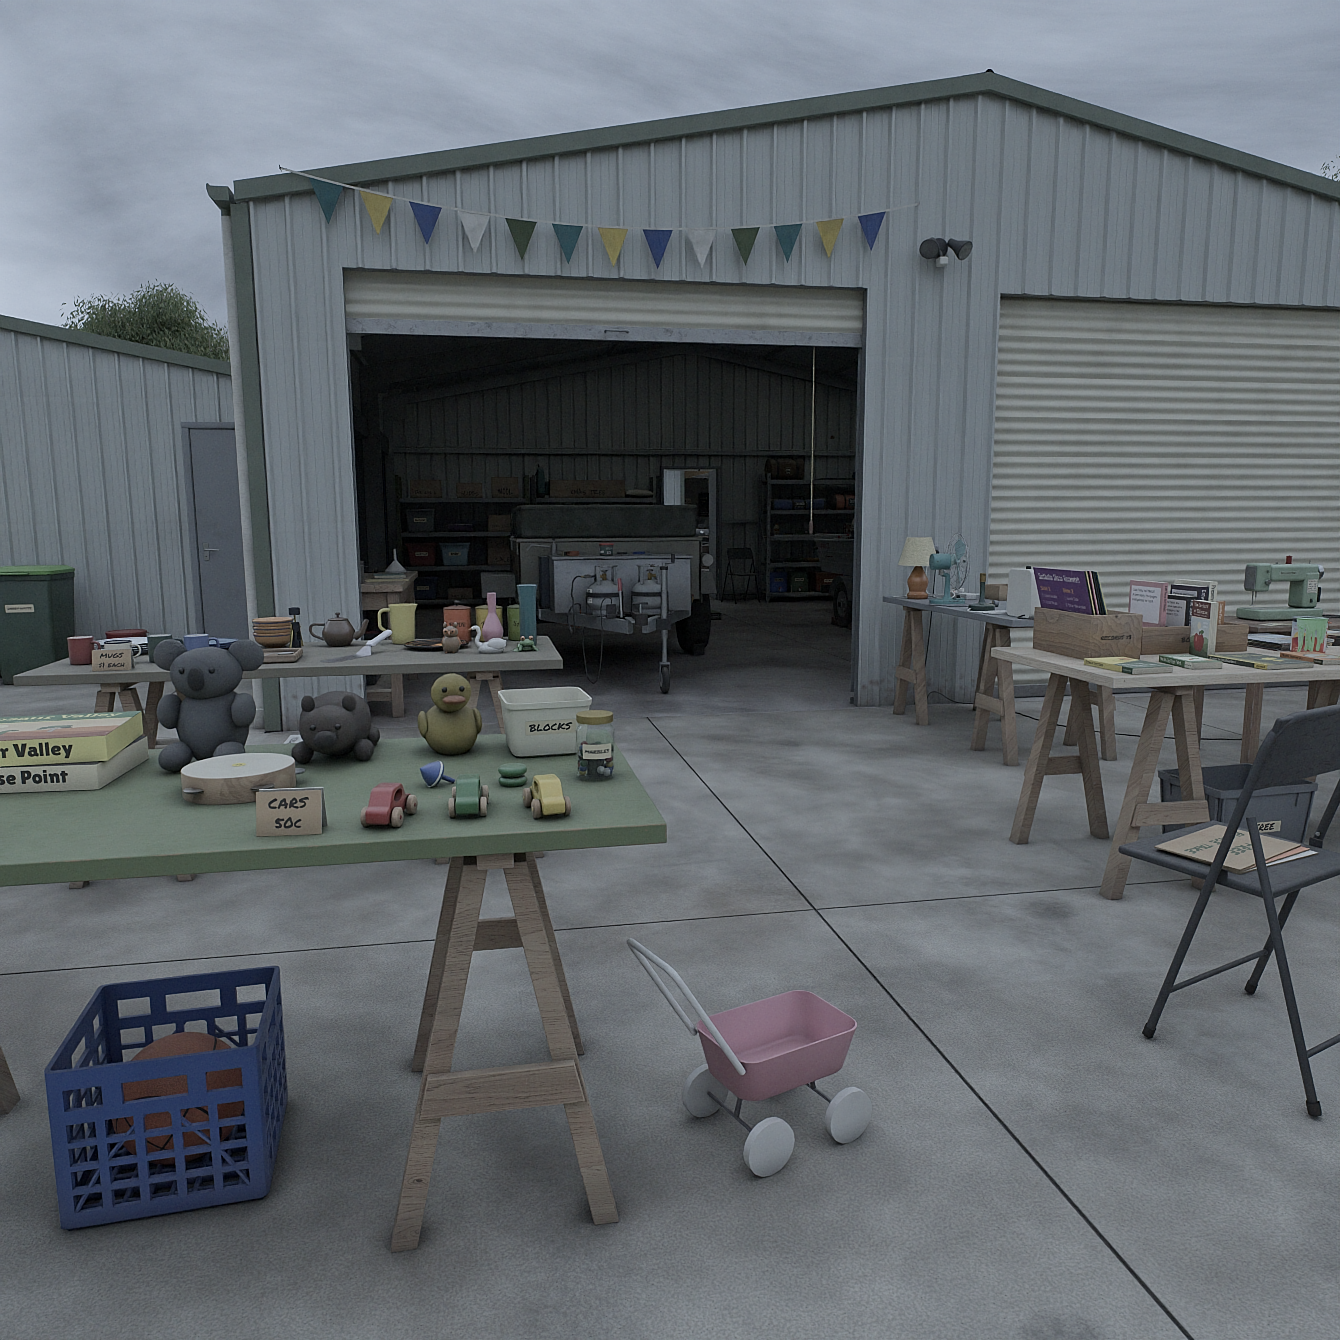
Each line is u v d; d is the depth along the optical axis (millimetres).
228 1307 1600
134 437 8355
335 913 3209
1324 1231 1758
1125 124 6392
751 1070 1897
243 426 5826
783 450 15422
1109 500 6935
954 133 6251
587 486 14472
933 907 3233
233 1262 1698
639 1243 1737
